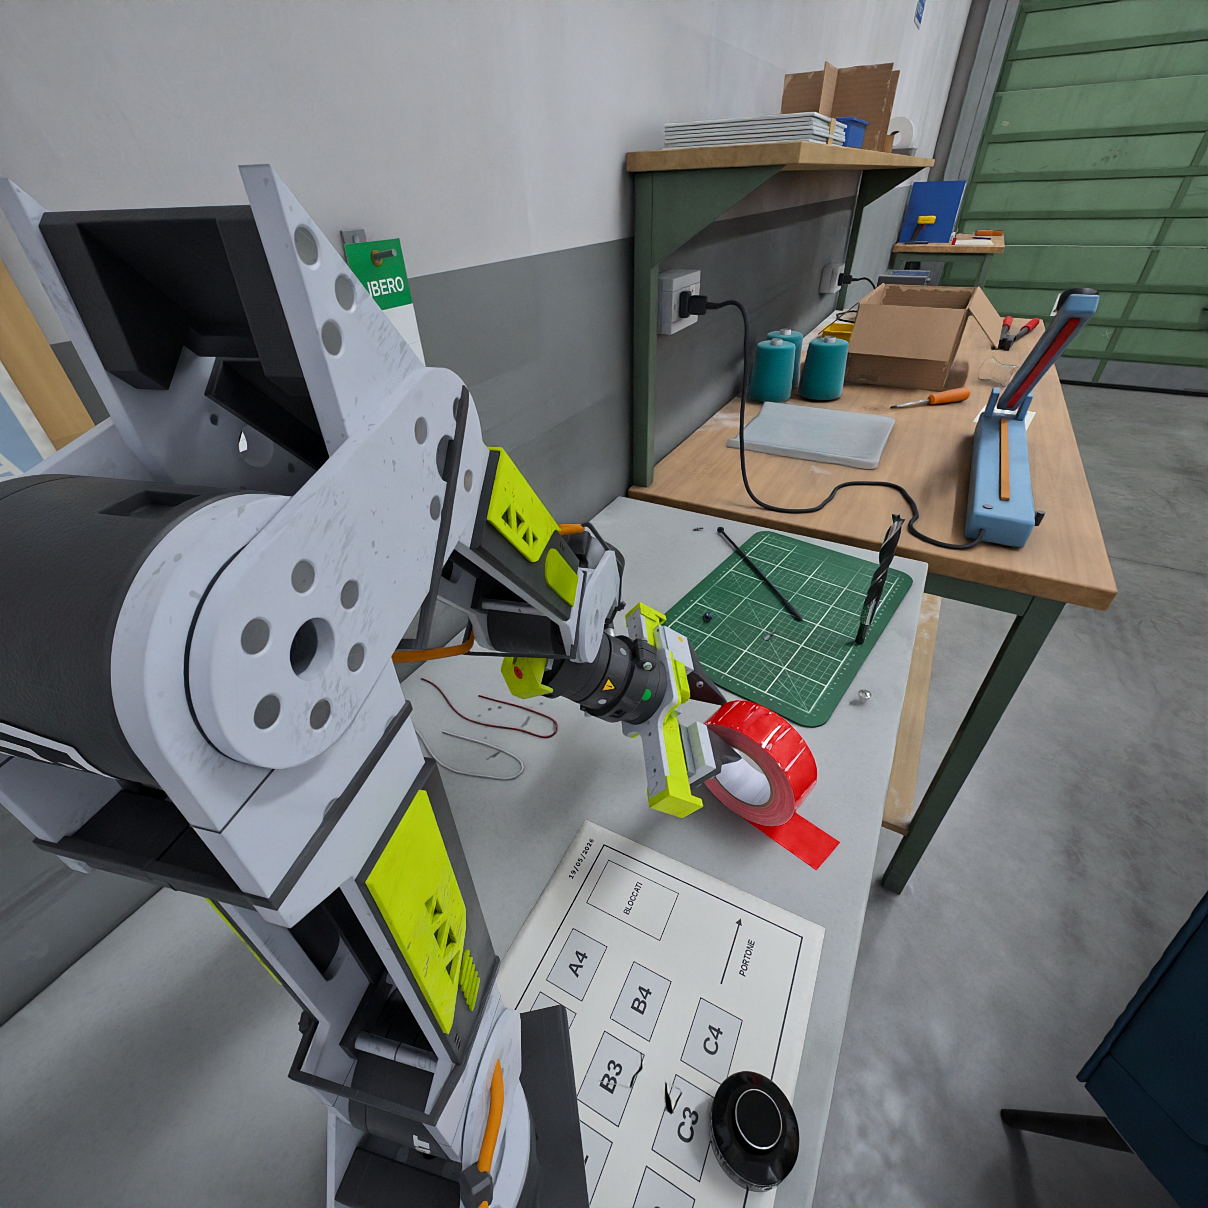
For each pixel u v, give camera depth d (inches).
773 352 53.95
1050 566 32.27
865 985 46.64
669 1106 13.95
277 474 6.64
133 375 4.75
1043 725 67.76
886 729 23.19
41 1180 13.25
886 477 42.39
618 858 19.11
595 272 31.56
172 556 3.33
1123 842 55.77
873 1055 42.93
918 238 142.66
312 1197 12.89
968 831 57.21
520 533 8.01
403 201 20.05
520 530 7.99
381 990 9.98
